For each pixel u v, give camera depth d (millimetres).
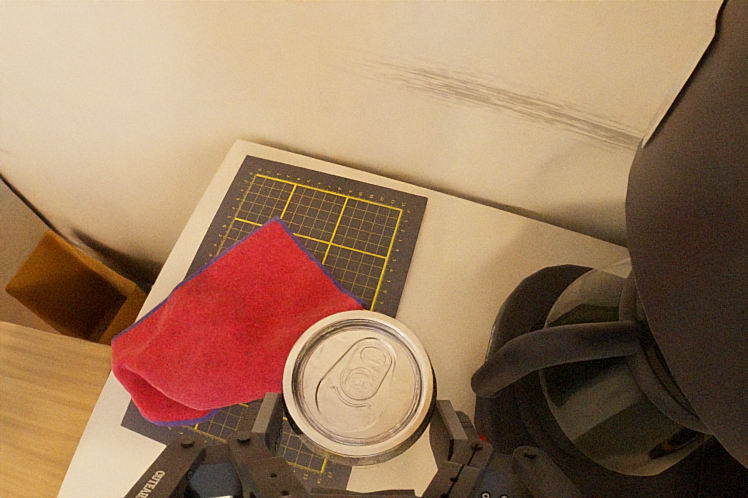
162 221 780
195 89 436
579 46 280
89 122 553
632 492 279
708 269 102
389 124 405
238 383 317
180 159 569
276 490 116
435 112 376
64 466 400
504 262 404
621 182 375
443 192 469
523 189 426
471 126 377
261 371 322
